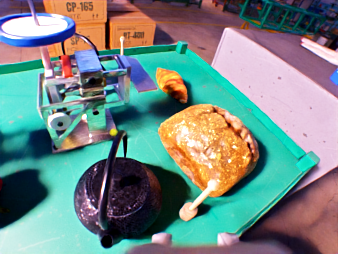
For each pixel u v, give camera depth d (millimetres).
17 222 206
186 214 239
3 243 189
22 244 192
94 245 210
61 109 263
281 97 505
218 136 268
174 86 427
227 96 498
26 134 296
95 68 234
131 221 196
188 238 239
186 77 522
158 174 300
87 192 194
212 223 259
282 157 381
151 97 430
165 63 556
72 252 199
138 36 1901
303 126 470
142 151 324
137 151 322
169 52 617
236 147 266
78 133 316
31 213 217
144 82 281
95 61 246
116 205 191
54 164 272
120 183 198
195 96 467
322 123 423
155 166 309
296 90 460
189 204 248
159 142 345
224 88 524
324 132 424
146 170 245
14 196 225
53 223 216
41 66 430
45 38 165
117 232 189
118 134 190
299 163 365
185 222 254
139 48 553
